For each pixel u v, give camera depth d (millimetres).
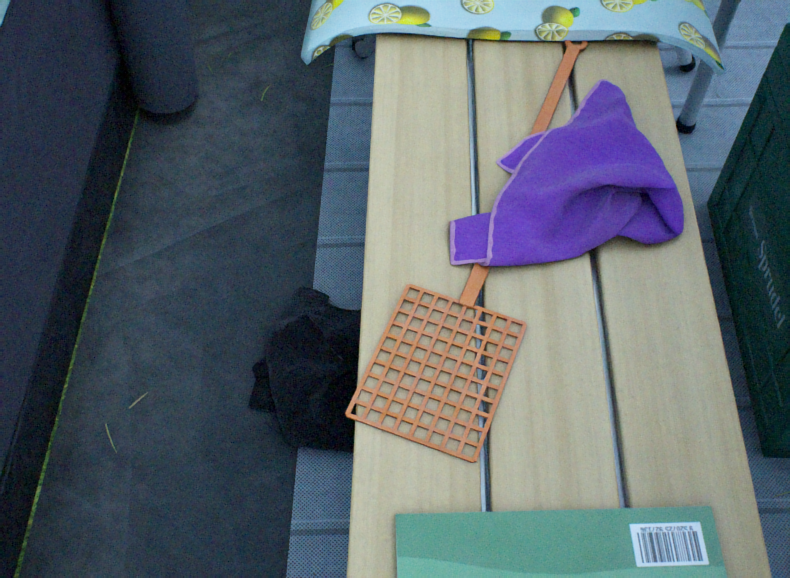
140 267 1243
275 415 1116
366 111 1424
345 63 1487
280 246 1268
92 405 1119
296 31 1534
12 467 968
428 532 594
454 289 715
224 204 1310
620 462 647
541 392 663
